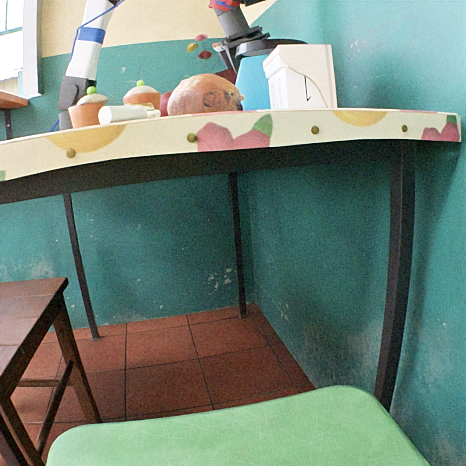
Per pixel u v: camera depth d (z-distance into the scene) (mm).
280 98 423
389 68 533
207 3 1272
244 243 1559
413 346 577
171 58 1305
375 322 697
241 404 1008
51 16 1146
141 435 370
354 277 765
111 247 1438
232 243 1547
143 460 333
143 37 1258
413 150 440
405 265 482
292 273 1136
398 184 454
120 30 1230
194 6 1265
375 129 373
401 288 490
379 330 684
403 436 332
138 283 1500
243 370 1170
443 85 426
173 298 1550
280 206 1162
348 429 356
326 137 361
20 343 526
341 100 704
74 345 834
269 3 956
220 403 1018
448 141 443
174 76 1326
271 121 345
